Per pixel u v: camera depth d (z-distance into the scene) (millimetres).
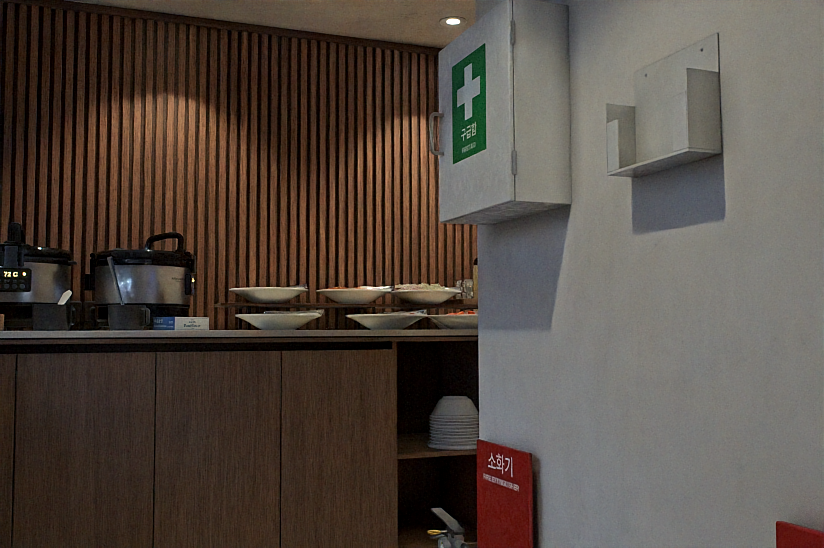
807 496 1096
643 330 1427
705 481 1277
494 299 1955
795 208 1124
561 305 1677
